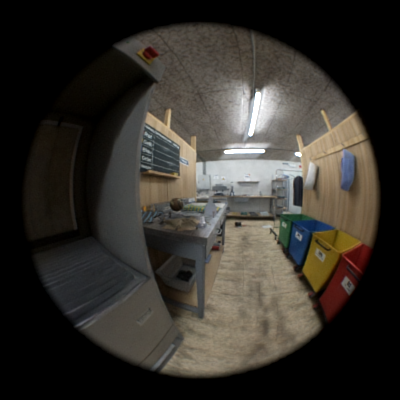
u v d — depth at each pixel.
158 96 0.856
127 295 0.130
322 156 0.791
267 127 1.476
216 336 0.323
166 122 1.166
